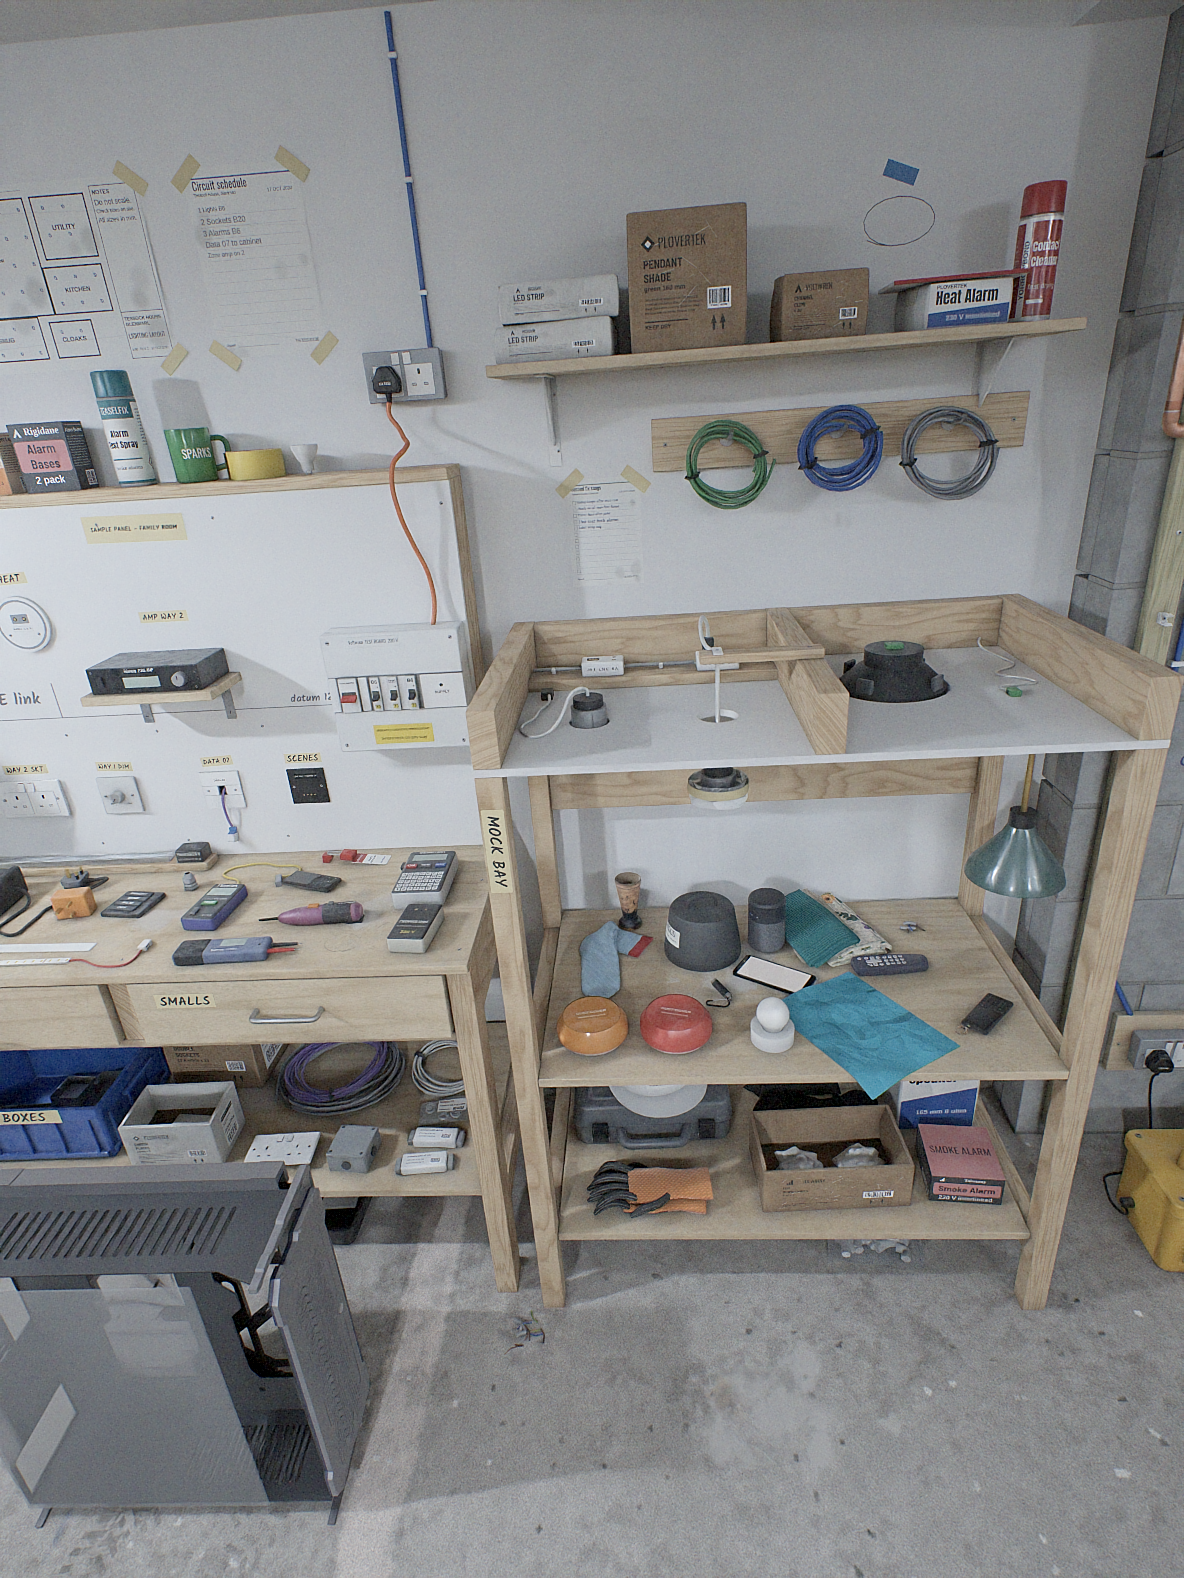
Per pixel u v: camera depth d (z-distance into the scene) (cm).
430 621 172.8
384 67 147.9
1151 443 151.7
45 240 160.7
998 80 144.7
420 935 154.7
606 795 195.6
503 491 175.2
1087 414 164.4
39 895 185.5
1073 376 161.9
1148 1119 214.0
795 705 145.8
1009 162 149.1
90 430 174.3
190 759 188.1
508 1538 148.0
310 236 158.5
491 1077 168.9
